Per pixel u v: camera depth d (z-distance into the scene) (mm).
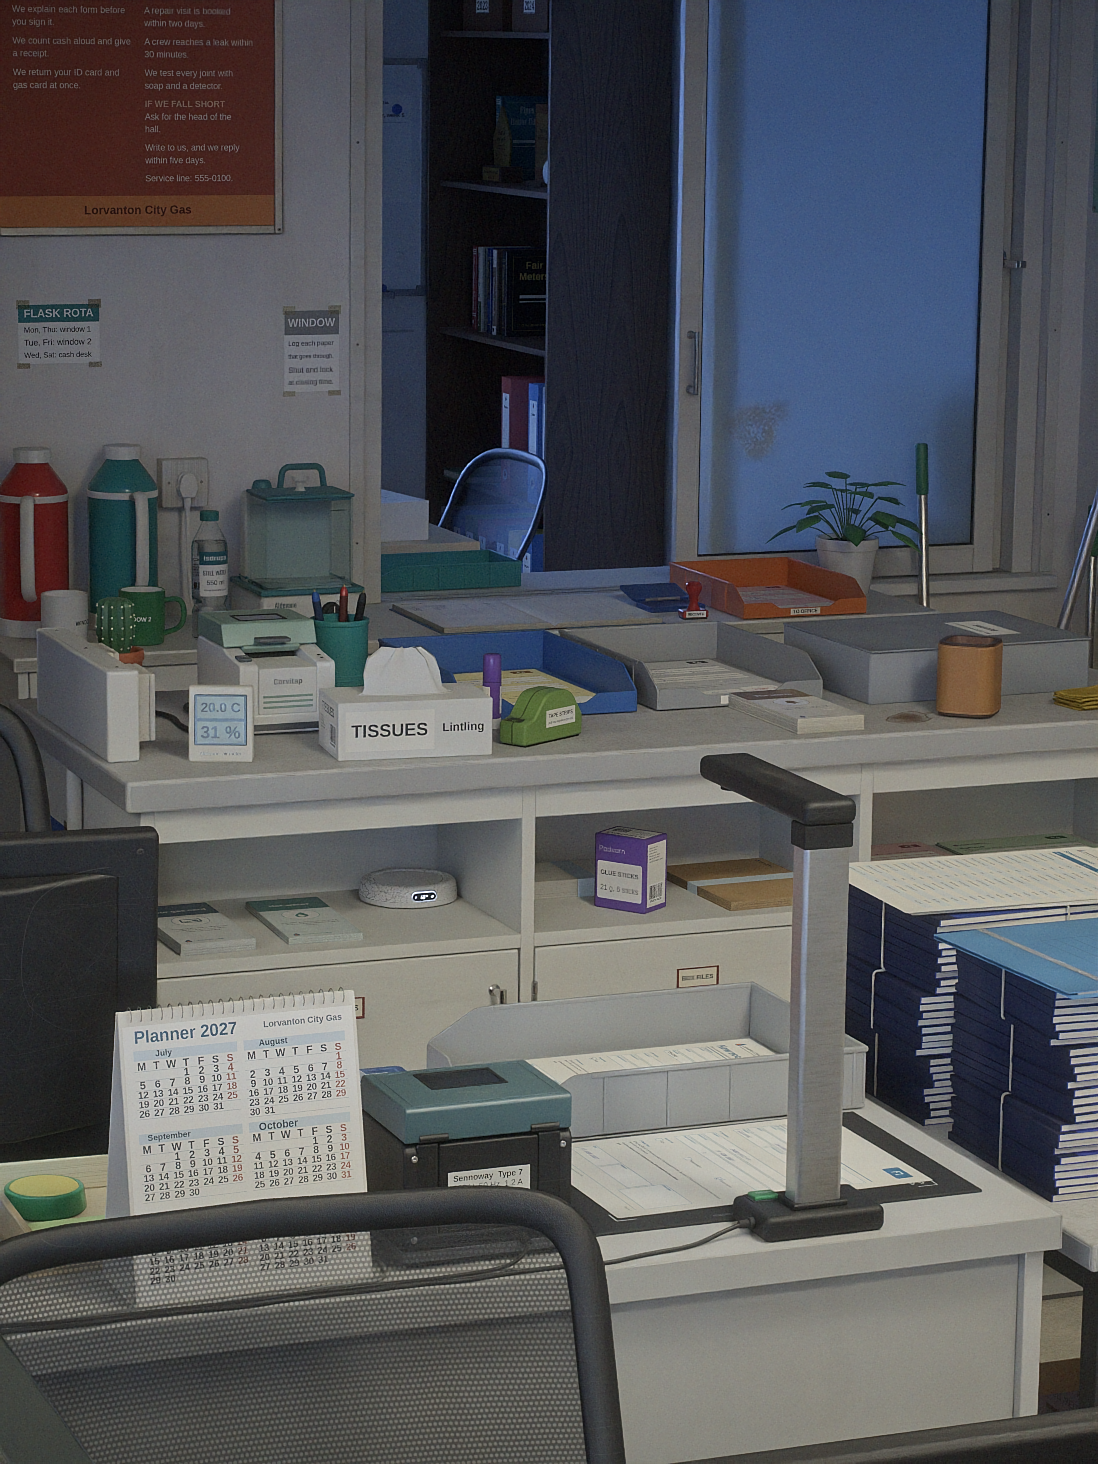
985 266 7343
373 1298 2692
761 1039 3659
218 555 6512
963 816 5378
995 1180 3252
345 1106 2967
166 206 6666
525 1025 3591
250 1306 2665
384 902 4939
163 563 6792
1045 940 3409
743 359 7197
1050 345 7382
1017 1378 3193
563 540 9892
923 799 5349
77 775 4771
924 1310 3151
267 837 4988
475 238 10620
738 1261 3050
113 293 6669
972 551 7447
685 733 4908
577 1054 3610
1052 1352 5053
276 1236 2678
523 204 10656
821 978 3064
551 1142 3022
